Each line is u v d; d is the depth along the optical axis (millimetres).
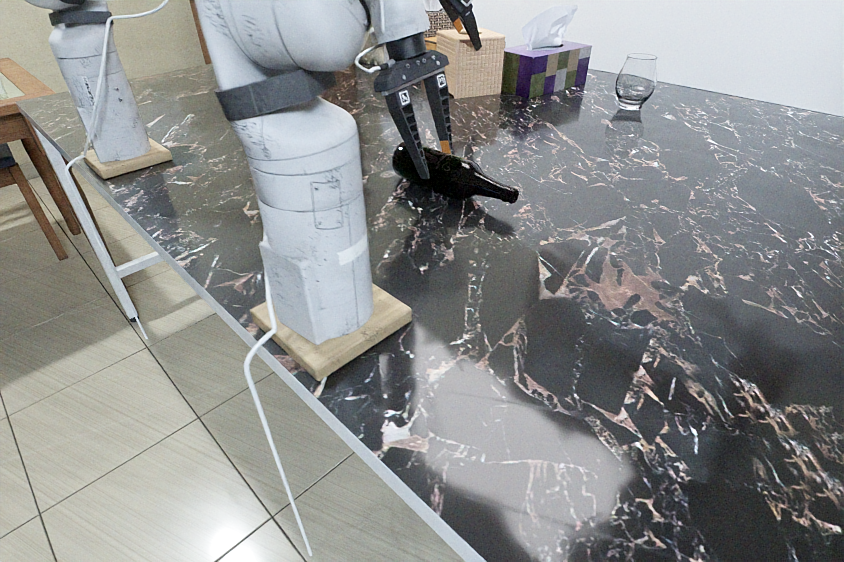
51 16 733
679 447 381
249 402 1383
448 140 747
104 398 1398
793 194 739
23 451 1253
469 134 966
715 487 353
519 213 697
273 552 1046
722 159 853
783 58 1077
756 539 322
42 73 2527
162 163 866
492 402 420
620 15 1286
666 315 511
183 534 1078
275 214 386
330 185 373
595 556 315
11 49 2397
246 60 329
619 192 749
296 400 1389
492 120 1035
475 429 398
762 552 315
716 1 1120
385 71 644
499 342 481
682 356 462
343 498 1146
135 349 1563
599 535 326
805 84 1069
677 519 334
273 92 333
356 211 408
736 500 344
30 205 1836
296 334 468
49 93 1355
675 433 392
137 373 1478
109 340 1599
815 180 780
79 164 870
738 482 356
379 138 953
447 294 545
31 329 1647
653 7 1221
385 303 505
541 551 318
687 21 1181
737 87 1167
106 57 755
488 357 464
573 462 372
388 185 778
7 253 2049
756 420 400
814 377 437
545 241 634
